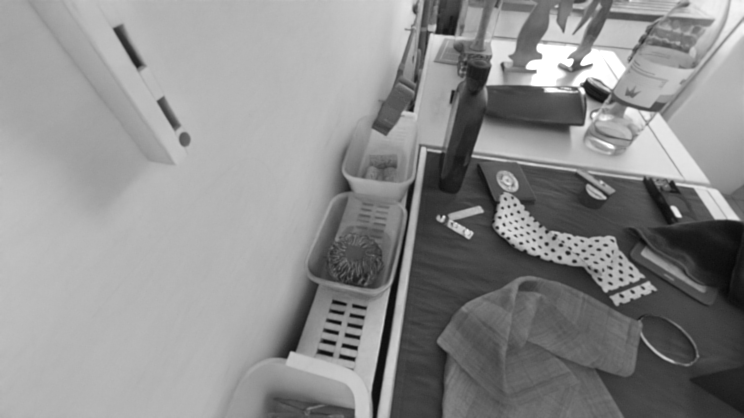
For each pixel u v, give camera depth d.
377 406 1.037
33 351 0.099
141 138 0.118
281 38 0.223
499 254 0.454
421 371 0.350
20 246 0.091
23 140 0.088
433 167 0.578
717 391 0.331
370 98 0.598
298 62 0.257
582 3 1.315
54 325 0.104
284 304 0.315
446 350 0.354
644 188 0.550
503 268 0.439
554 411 0.325
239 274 0.217
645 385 0.344
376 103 0.676
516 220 0.492
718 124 1.396
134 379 0.140
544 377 0.344
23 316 0.095
